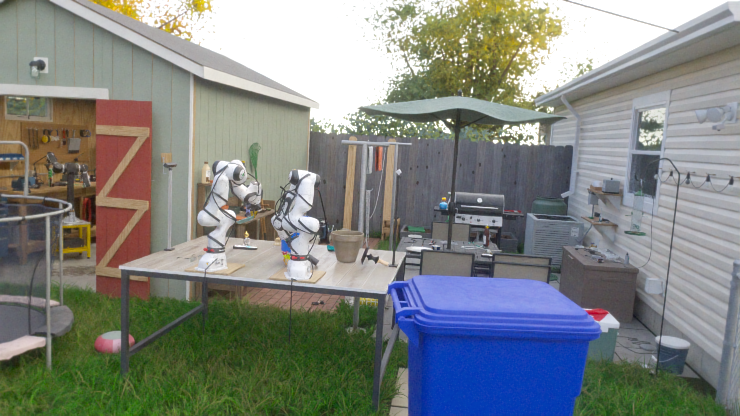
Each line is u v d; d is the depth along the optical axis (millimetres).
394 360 4479
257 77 8167
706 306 4587
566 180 9803
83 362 4048
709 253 4582
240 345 4589
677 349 4568
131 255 5608
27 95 5740
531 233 8426
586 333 2382
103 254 5696
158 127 5567
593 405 3776
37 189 7159
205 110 5824
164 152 5586
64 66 5628
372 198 10276
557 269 8223
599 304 5967
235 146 6722
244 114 6945
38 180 7799
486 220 7617
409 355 2930
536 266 4427
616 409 3812
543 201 9228
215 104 6063
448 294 2583
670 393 4234
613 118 7489
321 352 4335
